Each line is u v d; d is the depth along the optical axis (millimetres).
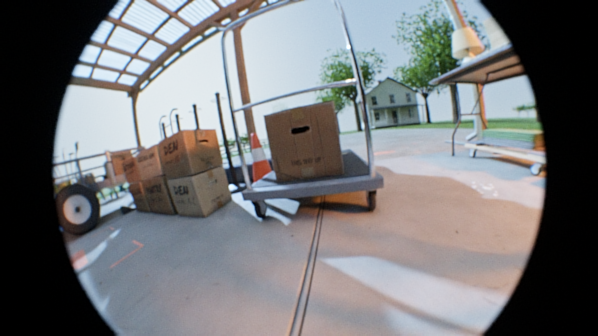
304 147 636
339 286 303
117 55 1247
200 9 1308
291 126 624
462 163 836
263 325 227
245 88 1560
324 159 632
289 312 255
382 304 227
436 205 497
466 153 1038
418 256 312
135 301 226
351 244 443
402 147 1980
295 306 271
